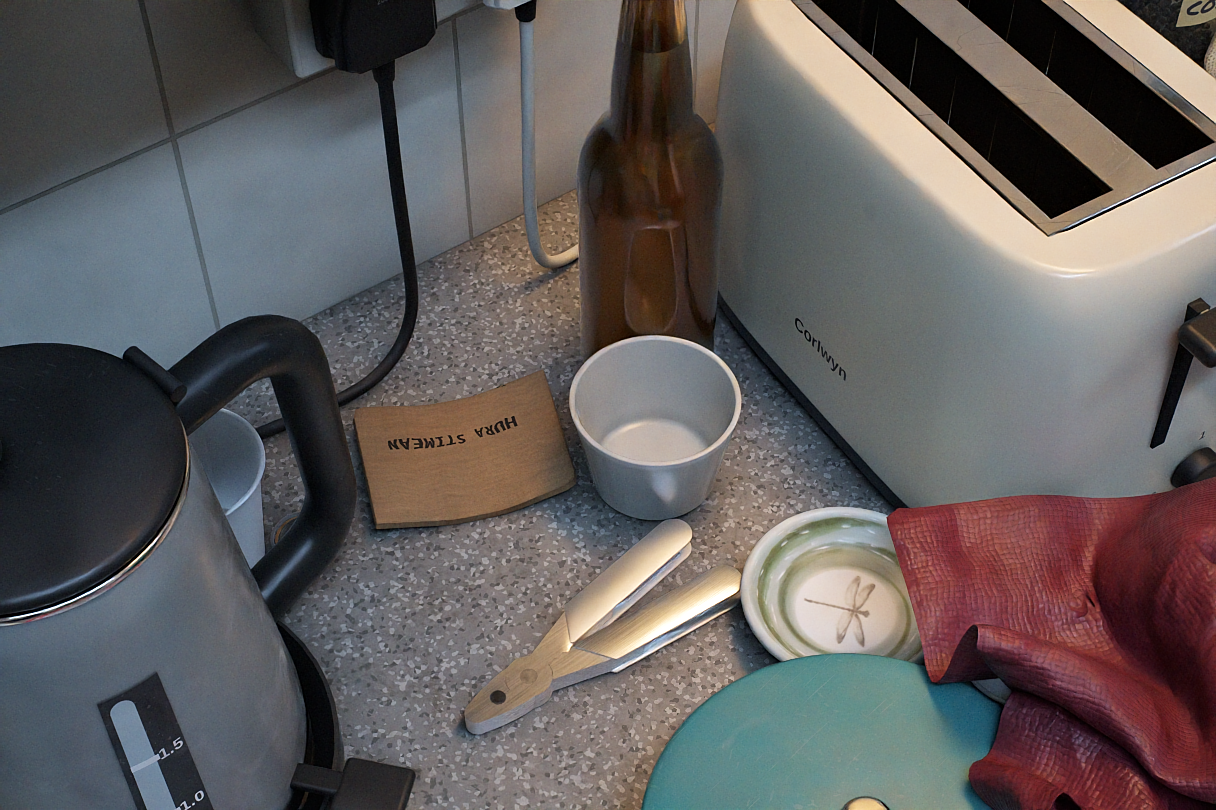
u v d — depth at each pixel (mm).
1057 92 816
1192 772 697
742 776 734
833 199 836
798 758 738
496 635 865
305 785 770
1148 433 832
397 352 959
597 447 863
